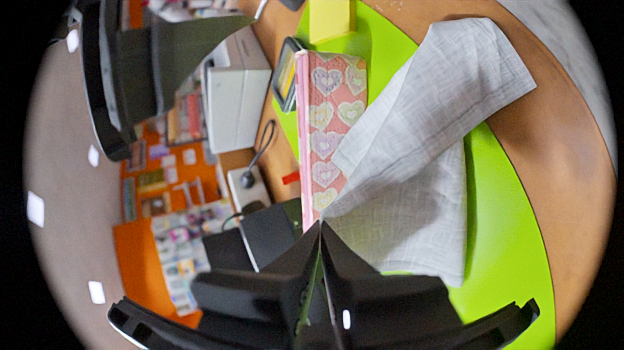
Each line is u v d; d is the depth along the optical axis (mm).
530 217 80
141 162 2793
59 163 811
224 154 555
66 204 856
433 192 121
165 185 2853
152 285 1747
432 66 99
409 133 106
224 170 531
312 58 151
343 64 160
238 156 571
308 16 232
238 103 384
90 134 1523
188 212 2352
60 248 588
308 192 196
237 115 413
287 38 250
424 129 105
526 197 82
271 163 469
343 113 182
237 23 75
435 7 104
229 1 530
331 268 77
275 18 316
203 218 2446
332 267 75
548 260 64
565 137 54
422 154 104
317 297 269
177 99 1998
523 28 58
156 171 2879
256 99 399
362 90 180
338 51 204
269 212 320
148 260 1891
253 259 293
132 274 1663
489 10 72
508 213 94
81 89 1191
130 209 2340
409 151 106
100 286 1000
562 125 55
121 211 2240
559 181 61
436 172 120
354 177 117
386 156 109
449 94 100
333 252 81
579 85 262
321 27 201
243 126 455
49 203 579
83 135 1335
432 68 99
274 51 344
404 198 129
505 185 96
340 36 193
